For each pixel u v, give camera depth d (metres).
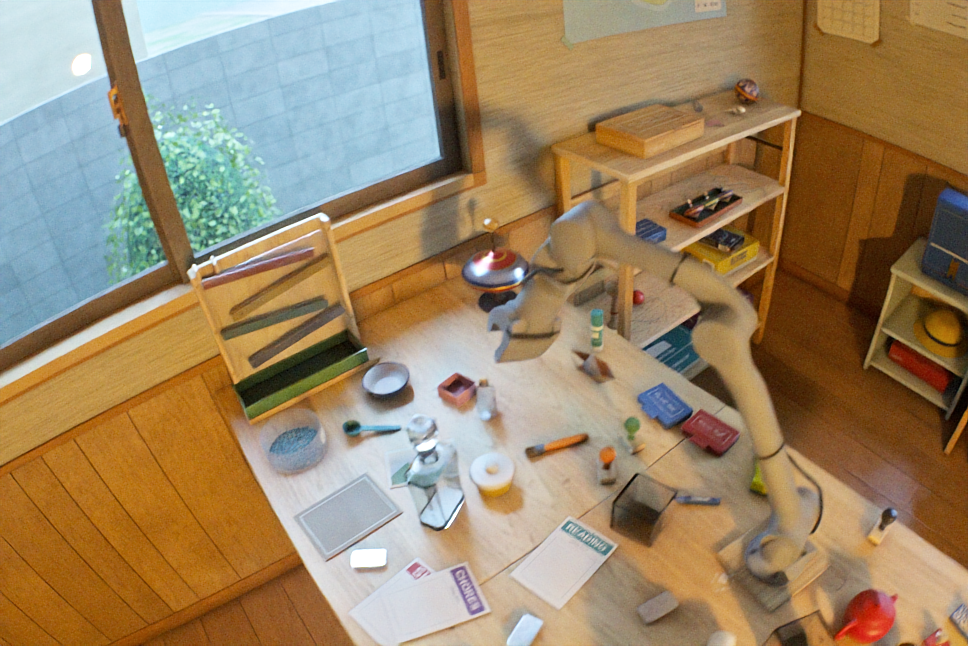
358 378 1.359
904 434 1.926
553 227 0.795
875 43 1.906
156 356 1.231
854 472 1.839
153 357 1.227
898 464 1.823
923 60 1.765
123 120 1.026
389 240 1.484
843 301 2.598
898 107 1.960
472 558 0.968
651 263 0.740
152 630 1.524
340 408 1.285
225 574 1.622
